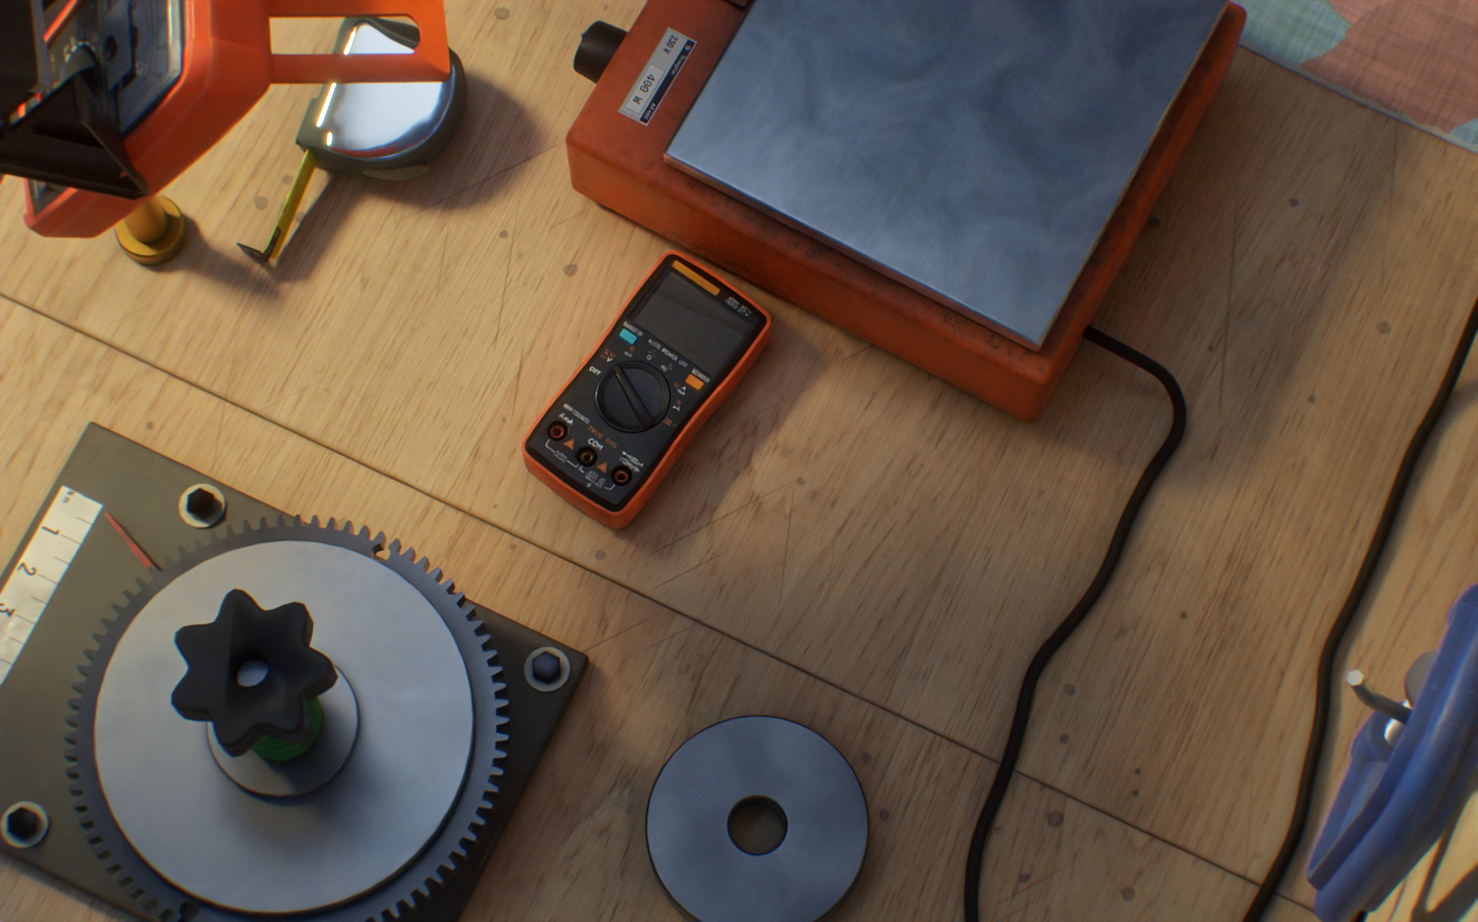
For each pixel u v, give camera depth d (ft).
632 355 4.943
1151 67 4.869
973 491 4.974
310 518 4.954
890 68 4.866
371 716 4.602
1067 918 4.766
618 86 4.919
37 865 4.744
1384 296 5.080
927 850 4.797
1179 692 4.875
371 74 4.077
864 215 4.790
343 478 4.975
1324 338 5.057
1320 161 5.152
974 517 4.961
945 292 4.752
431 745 4.589
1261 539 4.952
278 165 5.140
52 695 4.824
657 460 4.893
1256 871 4.790
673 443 4.906
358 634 4.640
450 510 4.960
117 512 4.915
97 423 4.964
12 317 5.056
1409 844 2.870
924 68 4.866
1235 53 5.211
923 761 4.839
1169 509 4.967
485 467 4.982
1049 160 4.820
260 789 4.551
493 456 4.988
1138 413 5.016
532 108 5.174
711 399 4.930
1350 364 5.043
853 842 4.732
